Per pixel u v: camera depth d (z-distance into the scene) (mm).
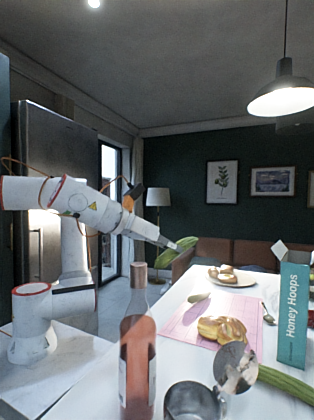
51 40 1813
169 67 2155
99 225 501
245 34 1721
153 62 2081
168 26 1652
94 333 2076
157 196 3526
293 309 580
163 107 3068
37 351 719
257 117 3275
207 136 3621
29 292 727
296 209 3182
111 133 3393
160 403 475
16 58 1978
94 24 1643
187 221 3812
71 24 1646
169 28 1671
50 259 1596
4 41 1824
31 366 694
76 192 462
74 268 819
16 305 713
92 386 517
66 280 794
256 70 2185
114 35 1749
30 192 514
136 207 3852
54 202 450
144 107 3077
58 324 932
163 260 589
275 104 993
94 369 569
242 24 1625
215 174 3585
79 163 1826
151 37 1765
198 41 1802
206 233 3695
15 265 1495
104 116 3182
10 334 858
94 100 2849
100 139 3406
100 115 2934
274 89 802
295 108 970
